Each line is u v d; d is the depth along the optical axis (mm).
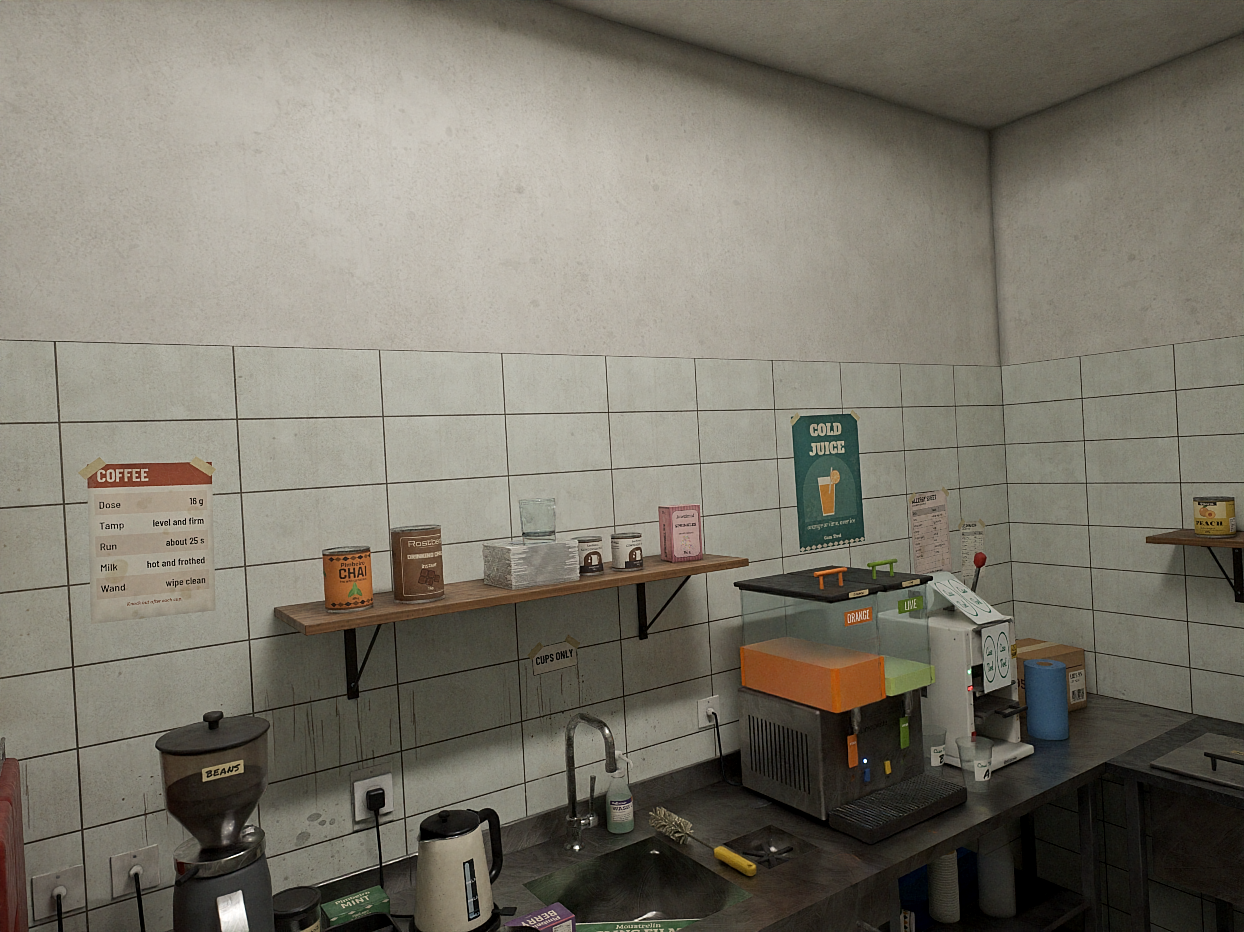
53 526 1523
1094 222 2889
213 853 1347
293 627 1583
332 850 1781
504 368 2036
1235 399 2567
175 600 1628
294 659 1749
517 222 2066
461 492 1965
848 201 2744
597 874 1956
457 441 1963
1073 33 2449
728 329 2440
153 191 1627
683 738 2309
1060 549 3042
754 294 2501
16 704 1486
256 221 1730
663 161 2323
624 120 2254
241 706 1690
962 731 2338
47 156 1533
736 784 2314
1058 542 3047
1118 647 2889
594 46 2206
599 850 1985
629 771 2207
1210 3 2317
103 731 1558
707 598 2369
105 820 1556
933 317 2978
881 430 2805
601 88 2215
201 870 1321
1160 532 2761
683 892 1955
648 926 1829
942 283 3012
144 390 1610
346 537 1815
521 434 2057
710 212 2413
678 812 2171
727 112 2460
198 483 1656
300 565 1760
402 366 1894
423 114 1938
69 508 1538
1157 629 2782
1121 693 2888
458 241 1978
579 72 2178
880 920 1840
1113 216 2837
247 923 1304
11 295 1498
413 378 1908
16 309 1502
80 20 1567
